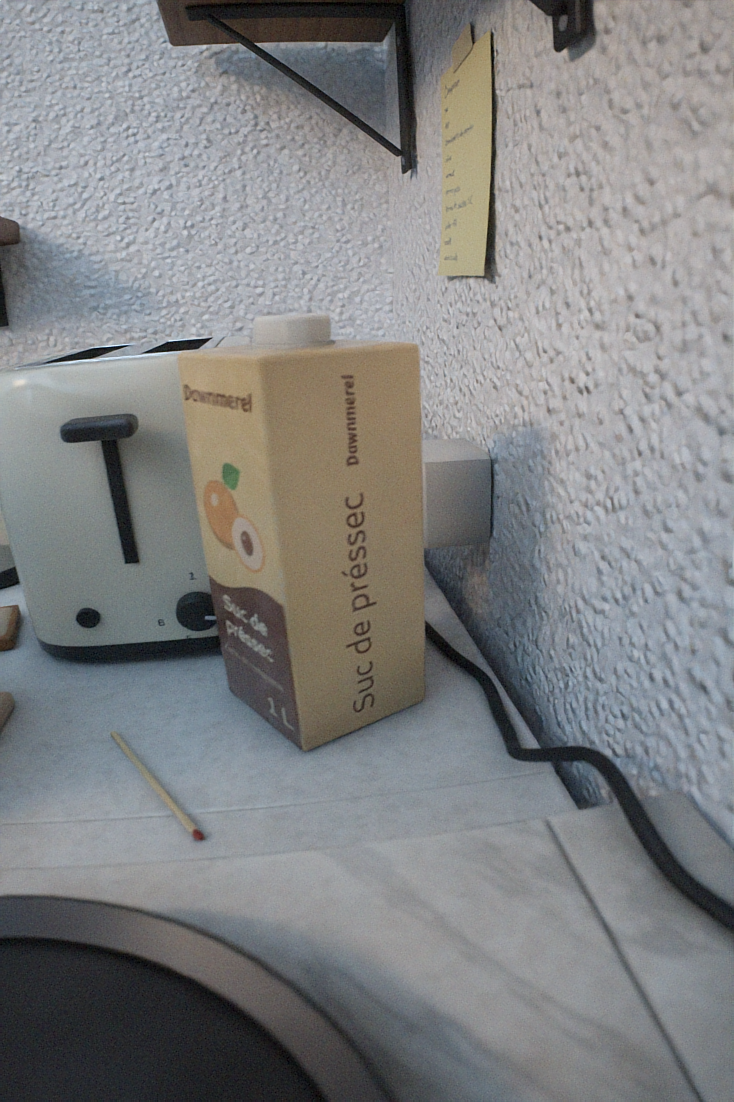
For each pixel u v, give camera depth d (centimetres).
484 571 45.3
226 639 33.3
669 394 21.4
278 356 23.5
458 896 18.1
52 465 33.3
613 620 27.5
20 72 48.8
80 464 33.5
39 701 34.8
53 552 35.1
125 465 33.9
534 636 37.0
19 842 24.7
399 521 29.2
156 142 53.7
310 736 30.3
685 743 22.7
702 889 16.9
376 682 31.7
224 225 58.0
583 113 22.9
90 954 14.7
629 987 14.7
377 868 19.3
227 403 25.6
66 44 48.4
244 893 18.4
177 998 13.5
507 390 36.4
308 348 25.5
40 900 15.5
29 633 42.4
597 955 15.8
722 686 20.1
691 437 20.5
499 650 43.1
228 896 18.3
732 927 15.7
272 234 59.0
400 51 44.3
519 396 34.9
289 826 26.0
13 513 34.6
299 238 59.5
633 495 24.7
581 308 26.5
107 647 37.7
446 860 19.5
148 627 37.6
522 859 19.4
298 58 52.2
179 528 35.6
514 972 15.5
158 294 59.7
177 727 32.6
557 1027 13.8
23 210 54.3
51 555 35.2
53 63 48.9
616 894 17.7
